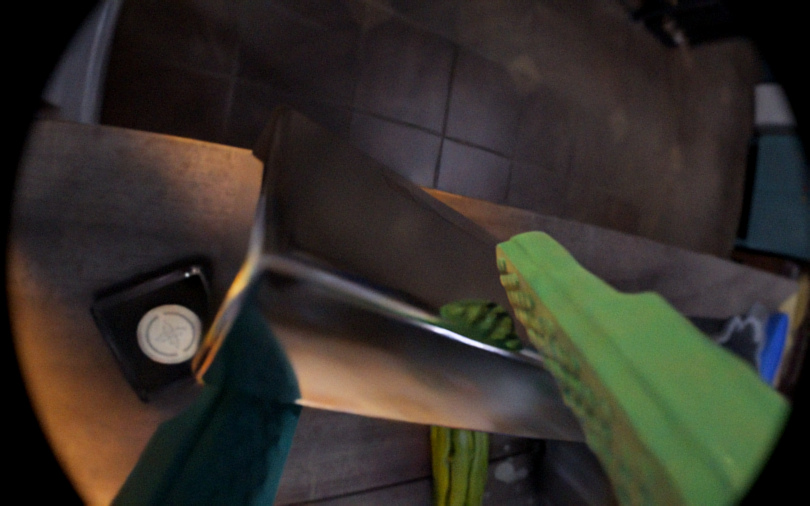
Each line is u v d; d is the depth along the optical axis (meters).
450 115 1.058
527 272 0.062
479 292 0.079
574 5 1.229
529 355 0.070
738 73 2.061
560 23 1.209
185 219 0.146
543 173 1.277
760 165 2.141
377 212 0.079
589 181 1.407
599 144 1.404
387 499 0.223
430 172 1.058
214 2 0.723
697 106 1.780
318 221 0.056
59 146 0.118
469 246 0.110
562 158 1.312
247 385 0.051
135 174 0.134
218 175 0.149
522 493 0.292
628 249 0.304
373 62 0.922
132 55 0.669
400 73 0.963
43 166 0.116
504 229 0.231
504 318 0.075
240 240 0.053
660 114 1.599
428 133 1.035
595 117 1.369
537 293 0.056
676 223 1.822
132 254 0.138
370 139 0.954
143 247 0.140
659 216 1.719
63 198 0.122
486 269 0.100
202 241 0.151
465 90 1.068
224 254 0.064
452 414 0.073
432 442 0.206
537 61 1.184
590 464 0.213
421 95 1.003
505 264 0.075
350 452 0.204
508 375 0.070
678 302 0.372
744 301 0.501
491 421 0.079
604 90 1.373
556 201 1.333
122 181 0.132
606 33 1.334
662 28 1.439
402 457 0.222
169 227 0.143
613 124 1.430
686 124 1.738
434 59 1.003
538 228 0.246
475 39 1.055
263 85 0.810
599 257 0.285
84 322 0.132
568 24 1.228
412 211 0.100
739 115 2.117
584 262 0.276
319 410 0.190
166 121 0.726
